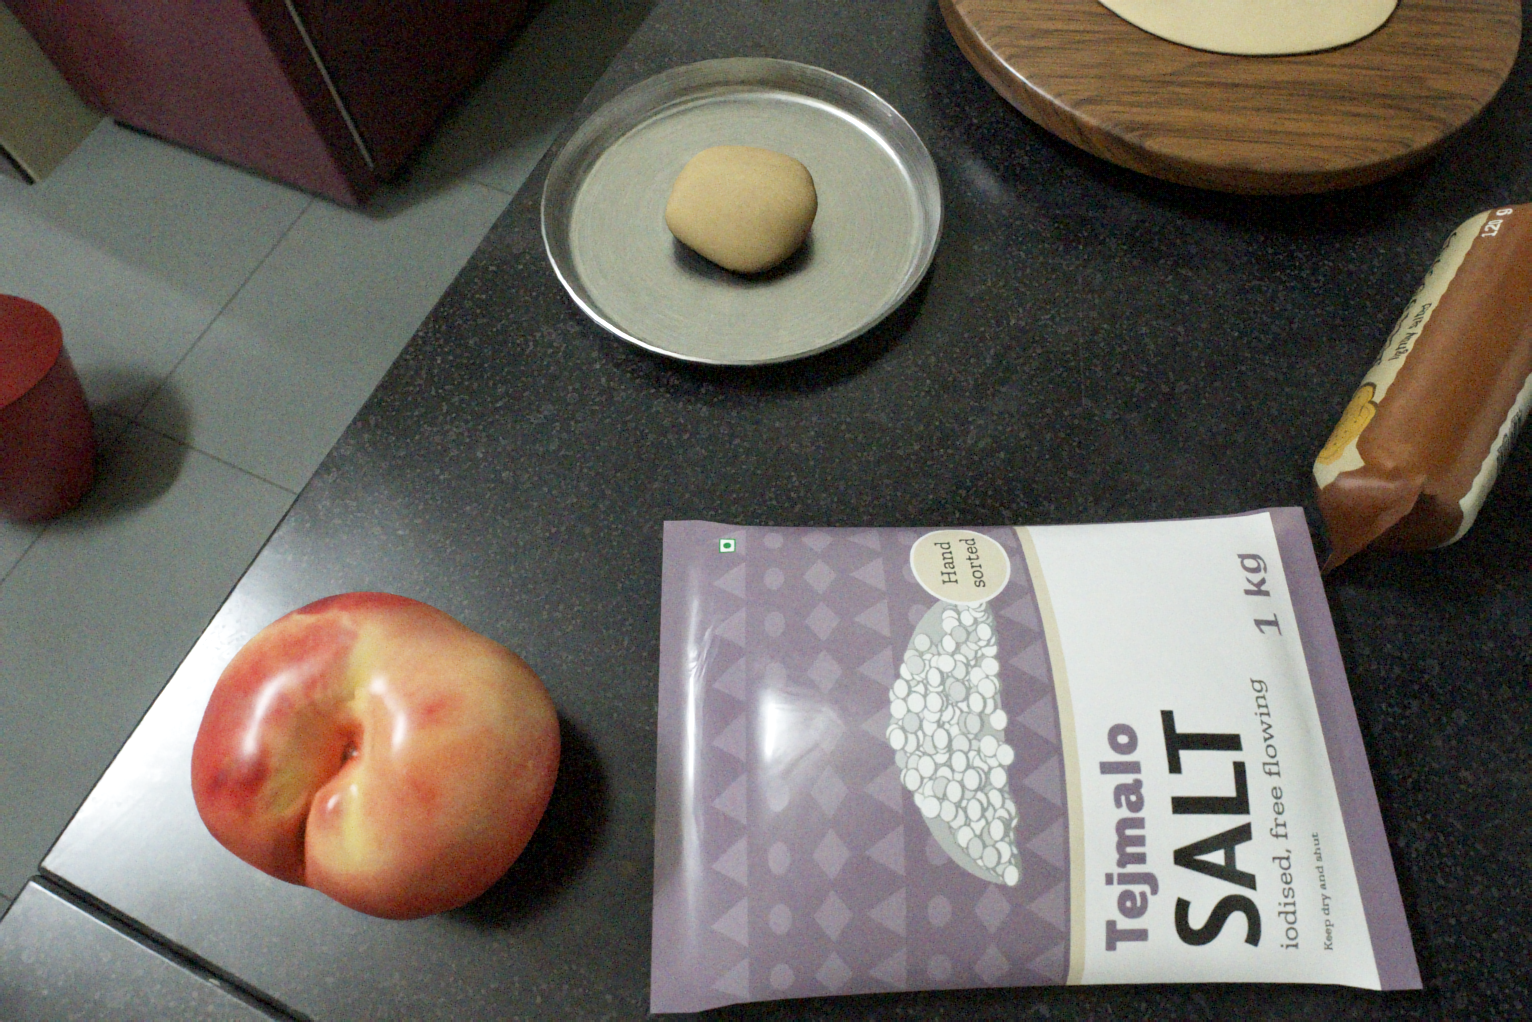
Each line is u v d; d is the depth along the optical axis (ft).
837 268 1.303
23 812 3.714
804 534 1.084
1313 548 1.139
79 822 1.025
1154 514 1.159
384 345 4.578
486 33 5.086
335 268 4.768
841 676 0.961
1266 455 1.190
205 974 0.966
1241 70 1.296
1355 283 1.295
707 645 1.039
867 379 1.240
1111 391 1.229
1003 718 0.921
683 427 1.214
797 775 0.932
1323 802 0.946
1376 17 1.322
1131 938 0.894
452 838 0.810
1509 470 1.178
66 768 3.782
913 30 1.499
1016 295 1.291
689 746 1.005
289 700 0.815
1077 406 1.221
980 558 1.038
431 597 1.126
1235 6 1.328
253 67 4.067
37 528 4.210
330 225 4.880
